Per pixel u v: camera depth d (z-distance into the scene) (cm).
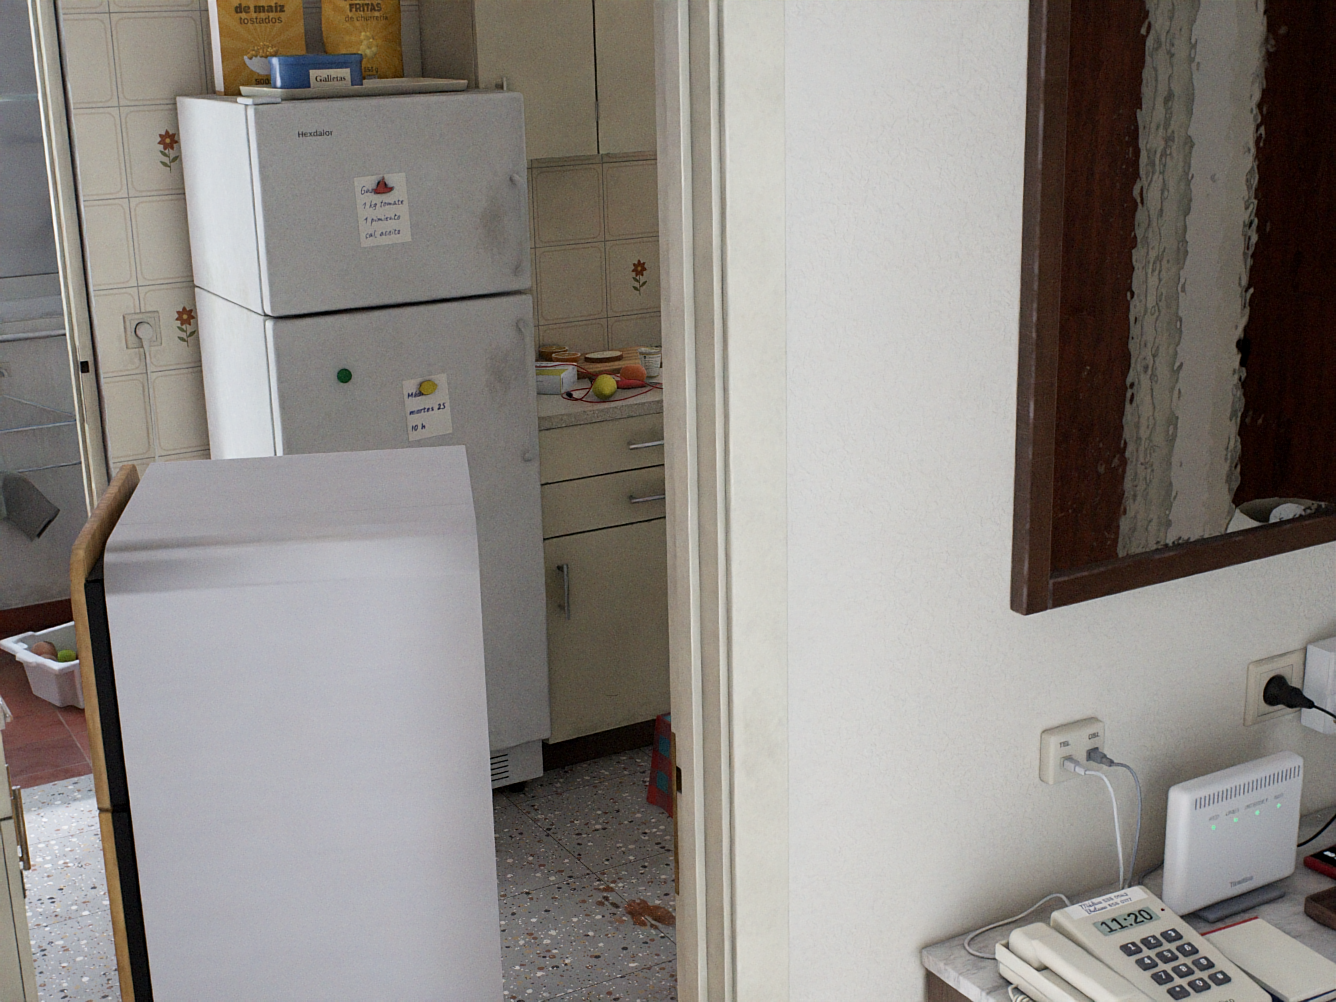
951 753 188.8
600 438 407.3
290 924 252.8
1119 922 184.4
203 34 394.8
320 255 354.1
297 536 241.5
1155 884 203.6
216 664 240.7
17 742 453.4
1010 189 175.2
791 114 160.4
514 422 384.5
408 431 372.4
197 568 237.5
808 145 162.1
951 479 180.0
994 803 193.8
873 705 181.7
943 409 177.3
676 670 178.8
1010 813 195.4
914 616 181.7
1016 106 173.2
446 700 247.0
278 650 241.4
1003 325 178.8
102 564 236.2
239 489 264.1
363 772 248.1
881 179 167.1
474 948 258.1
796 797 179.4
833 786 181.5
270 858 249.6
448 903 255.5
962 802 191.3
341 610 241.2
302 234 351.2
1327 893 197.1
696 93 157.9
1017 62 172.0
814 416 169.5
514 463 386.8
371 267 360.0
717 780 174.9
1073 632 193.9
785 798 177.1
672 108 159.8
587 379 436.1
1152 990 175.0
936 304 173.8
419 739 248.0
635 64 413.7
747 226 159.4
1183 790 191.0
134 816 244.9
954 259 173.7
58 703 475.8
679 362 166.0
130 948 250.8
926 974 194.6
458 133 362.8
